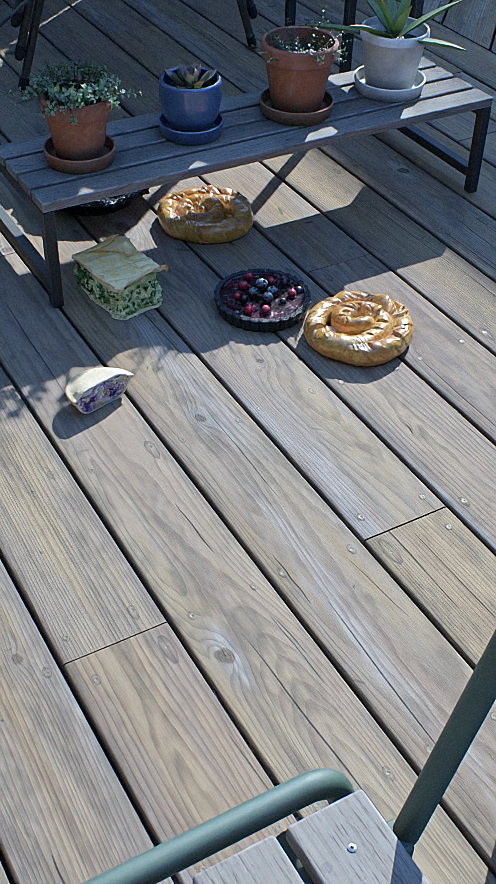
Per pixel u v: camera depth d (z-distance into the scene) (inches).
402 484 61.55
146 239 80.99
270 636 53.09
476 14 118.57
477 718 24.50
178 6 117.97
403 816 26.64
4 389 67.08
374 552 57.62
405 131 92.45
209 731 48.91
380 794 46.76
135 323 72.80
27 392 66.93
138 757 47.81
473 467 62.82
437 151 89.50
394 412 66.43
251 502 60.14
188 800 46.30
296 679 51.20
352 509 59.92
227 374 68.80
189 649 52.57
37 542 57.45
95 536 57.88
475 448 64.08
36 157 73.38
